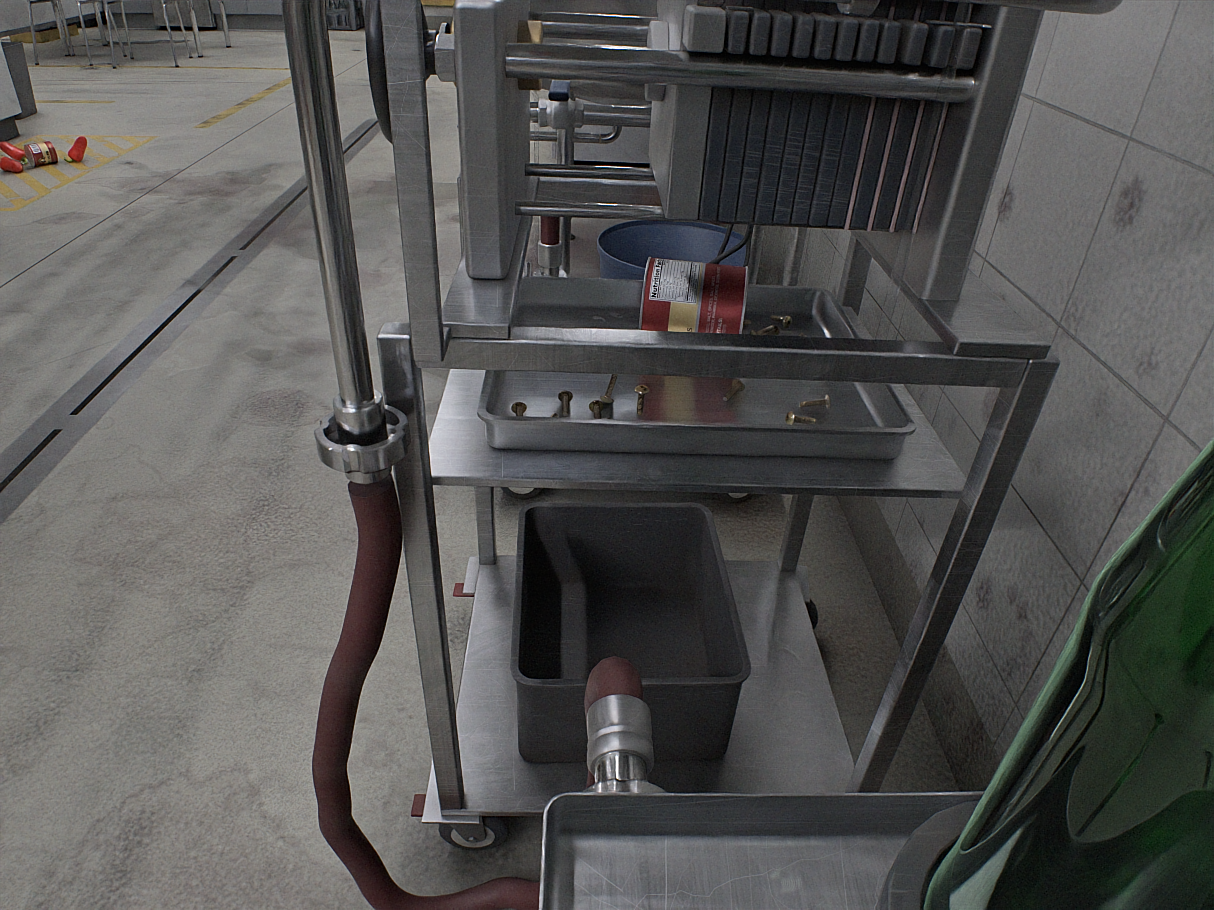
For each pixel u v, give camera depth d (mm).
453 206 3026
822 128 567
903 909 260
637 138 3251
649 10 1862
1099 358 787
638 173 733
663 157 624
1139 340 728
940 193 571
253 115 4251
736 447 664
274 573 1328
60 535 1377
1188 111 666
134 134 3826
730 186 589
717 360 547
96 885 883
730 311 754
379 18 548
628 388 755
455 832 916
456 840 926
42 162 3304
